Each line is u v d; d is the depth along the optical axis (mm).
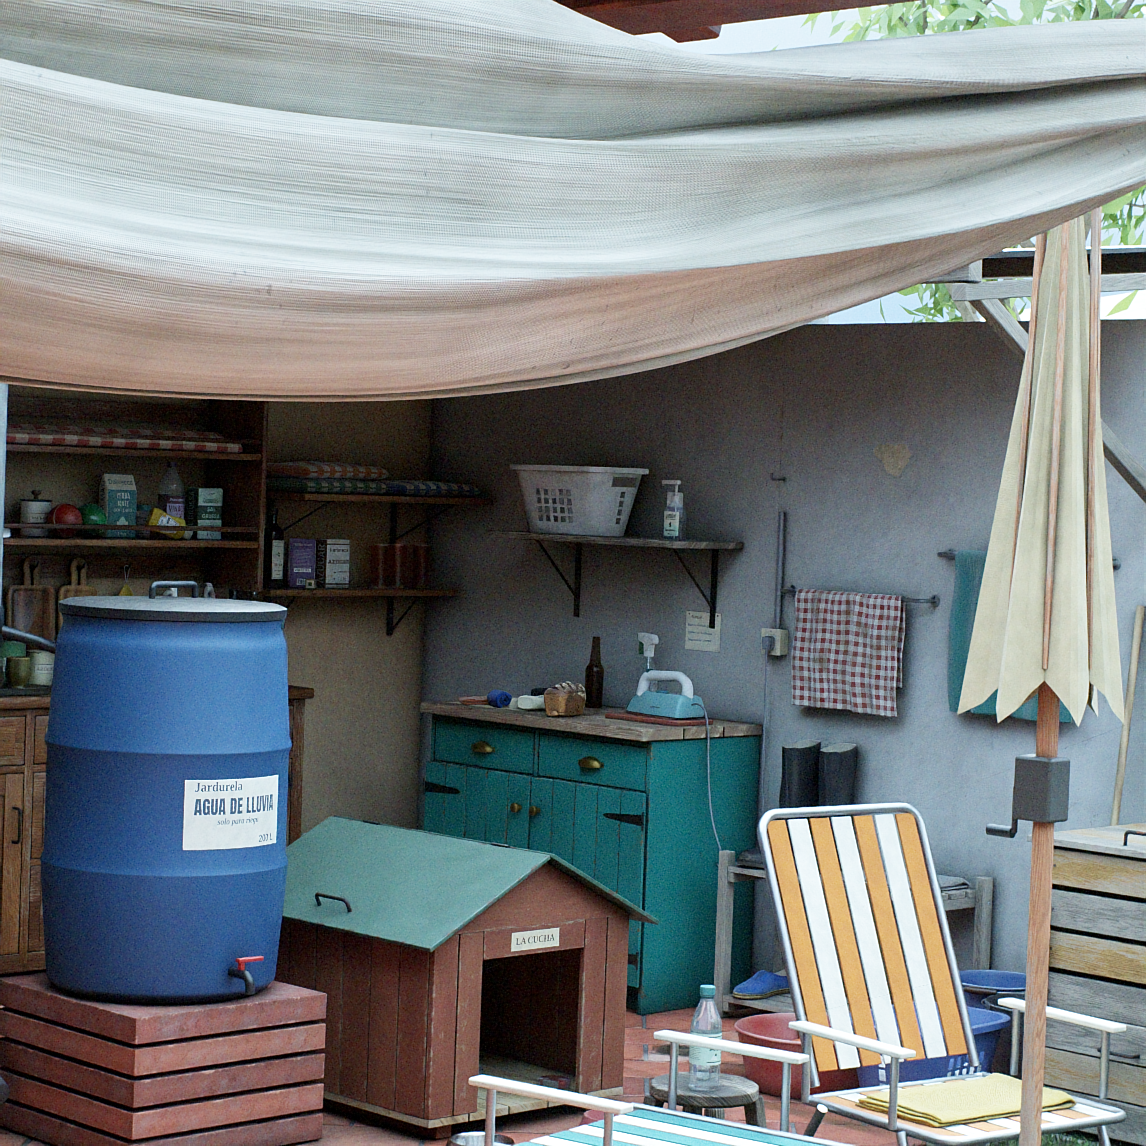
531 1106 6913
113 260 1373
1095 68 1889
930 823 8245
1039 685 5182
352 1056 6880
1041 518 5113
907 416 8315
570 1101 5110
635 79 1653
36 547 8748
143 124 1430
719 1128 5544
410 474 9801
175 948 6417
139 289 1390
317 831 7386
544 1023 7322
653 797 8398
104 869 6410
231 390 1495
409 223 1548
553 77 1616
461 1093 6748
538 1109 7107
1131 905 6911
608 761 8512
